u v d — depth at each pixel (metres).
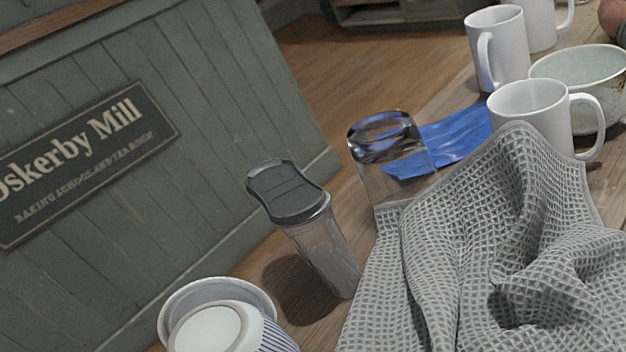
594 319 0.363
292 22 4.379
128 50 1.501
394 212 0.520
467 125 0.669
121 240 1.585
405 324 0.430
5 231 1.323
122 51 1.488
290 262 0.539
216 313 0.380
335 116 2.777
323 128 2.697
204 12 1.674
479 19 0.716
